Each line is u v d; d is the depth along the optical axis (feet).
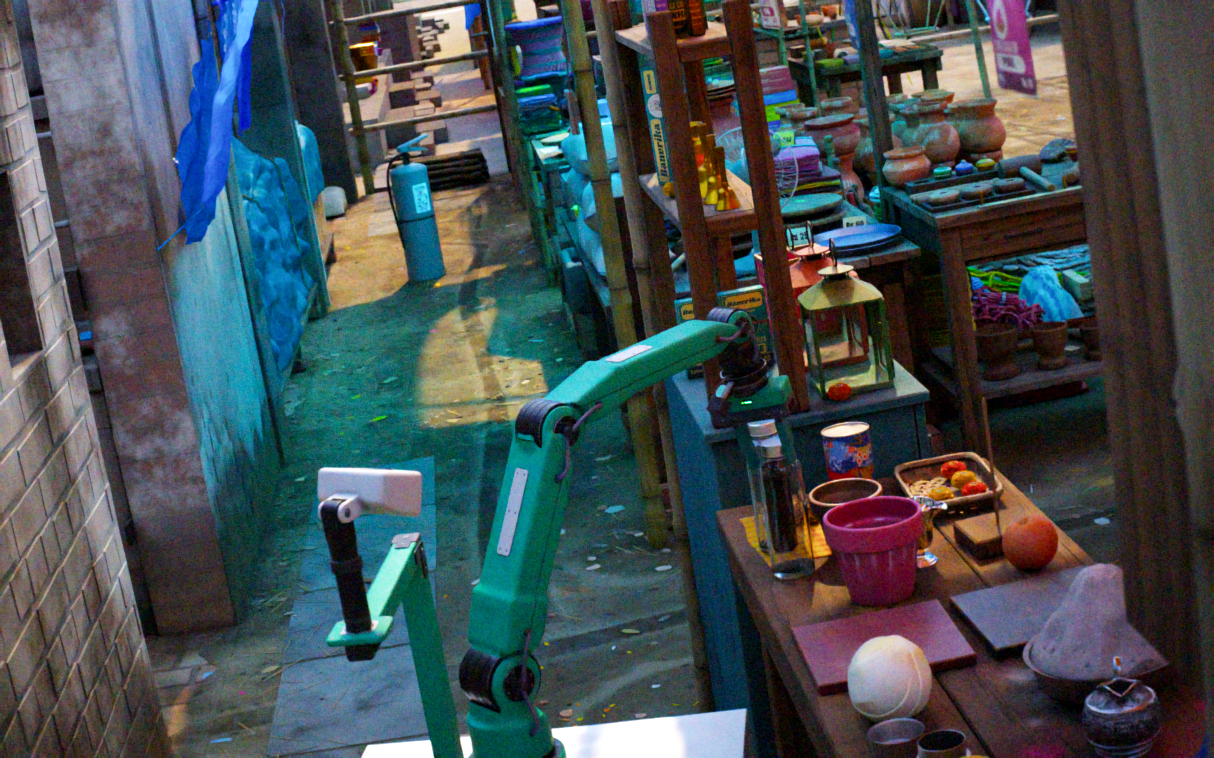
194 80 19.059
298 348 27.045
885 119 19.125
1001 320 20.422
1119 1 3.285
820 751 7.831
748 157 10.457
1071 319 19.058
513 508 8.194
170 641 16.928
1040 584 8.284
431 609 7.335
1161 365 3.372
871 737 7.052
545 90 31.314
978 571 8.741
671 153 10.409
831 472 10.116
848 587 8.641
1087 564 8.535
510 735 7.996
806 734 10.125
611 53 12.844
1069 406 19.307
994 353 17.567
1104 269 3.623
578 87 16.865
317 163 36.181
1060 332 17.552
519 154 34.973
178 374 16.823
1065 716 7.025
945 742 6.565
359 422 24.071
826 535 8.615
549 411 8.197
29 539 10.490
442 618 16.465
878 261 17.497
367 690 15.030
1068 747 6.760
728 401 8.768
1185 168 2.634
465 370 25.999
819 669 7.842
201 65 19.556
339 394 25.820
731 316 8.819
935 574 8.810
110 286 16.710
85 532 11.921
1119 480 3.722
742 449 9.079
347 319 31.089
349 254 37.891
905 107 25.297
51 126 16.537
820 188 20.063
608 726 9.099
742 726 8.820
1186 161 2.629
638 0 33.802
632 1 33.639
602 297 17.801
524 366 25.643
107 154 16.583
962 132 24.277
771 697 10.199
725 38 10.355
